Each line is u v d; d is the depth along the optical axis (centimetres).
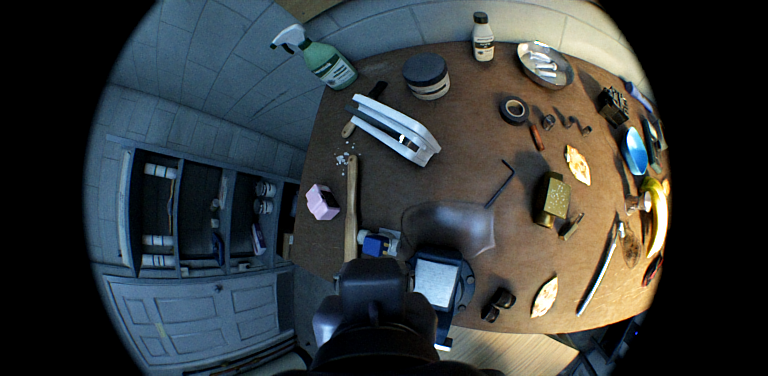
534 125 22.7
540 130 23.0
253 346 113.8
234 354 89.9
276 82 60.3
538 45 18.7
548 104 21.7
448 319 19.7
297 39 28.5
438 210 31.7
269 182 125.5
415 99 36.4
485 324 23.7
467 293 25.4
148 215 47.4
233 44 31.9
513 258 23.9
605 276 11.1
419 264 23.2
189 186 79.1
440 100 33.6
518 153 25.4
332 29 34.3
